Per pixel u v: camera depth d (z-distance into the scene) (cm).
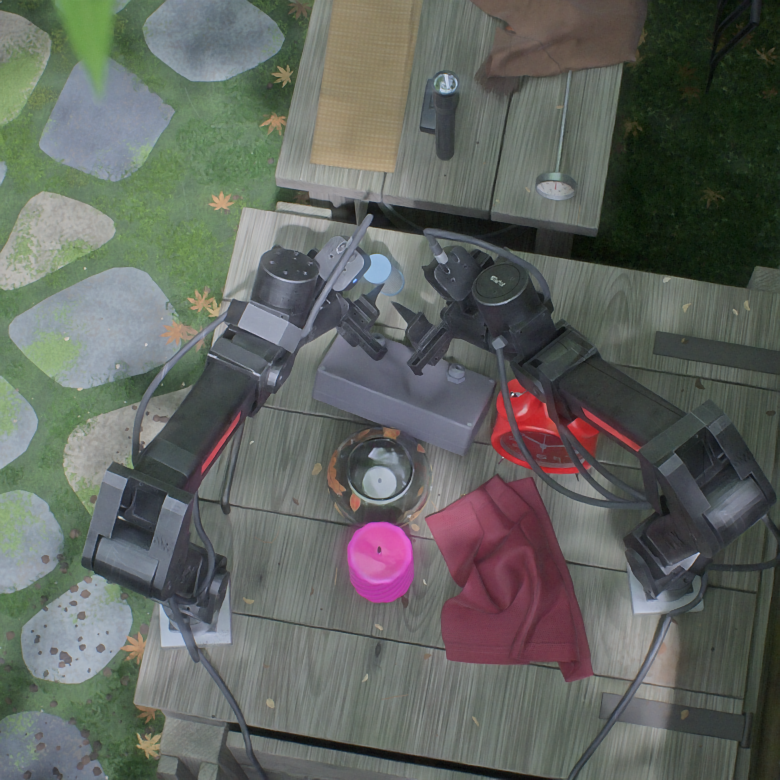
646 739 216.9
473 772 261.5
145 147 333.2
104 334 321.8
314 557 223.6
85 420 316.2
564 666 218.5
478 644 220.1
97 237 327.6
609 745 216.6
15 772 297.6
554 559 223.4
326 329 209.0
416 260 235.9
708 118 336.0
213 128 334.5
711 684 219.0
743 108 336.1
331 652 219.9
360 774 229.4
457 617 220.8
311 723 217.2
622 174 332.2
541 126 250.9
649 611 219.9
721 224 329.4
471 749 216.4
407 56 253.5
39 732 299.7
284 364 198.0
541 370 198.0
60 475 313.8
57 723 300.2
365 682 218.8
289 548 223.9
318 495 226.0
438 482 226.7
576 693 218.6
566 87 252.8
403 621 221.2
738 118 335.0
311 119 250.9
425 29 255.5
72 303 323.6
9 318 322.7
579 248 327.2
